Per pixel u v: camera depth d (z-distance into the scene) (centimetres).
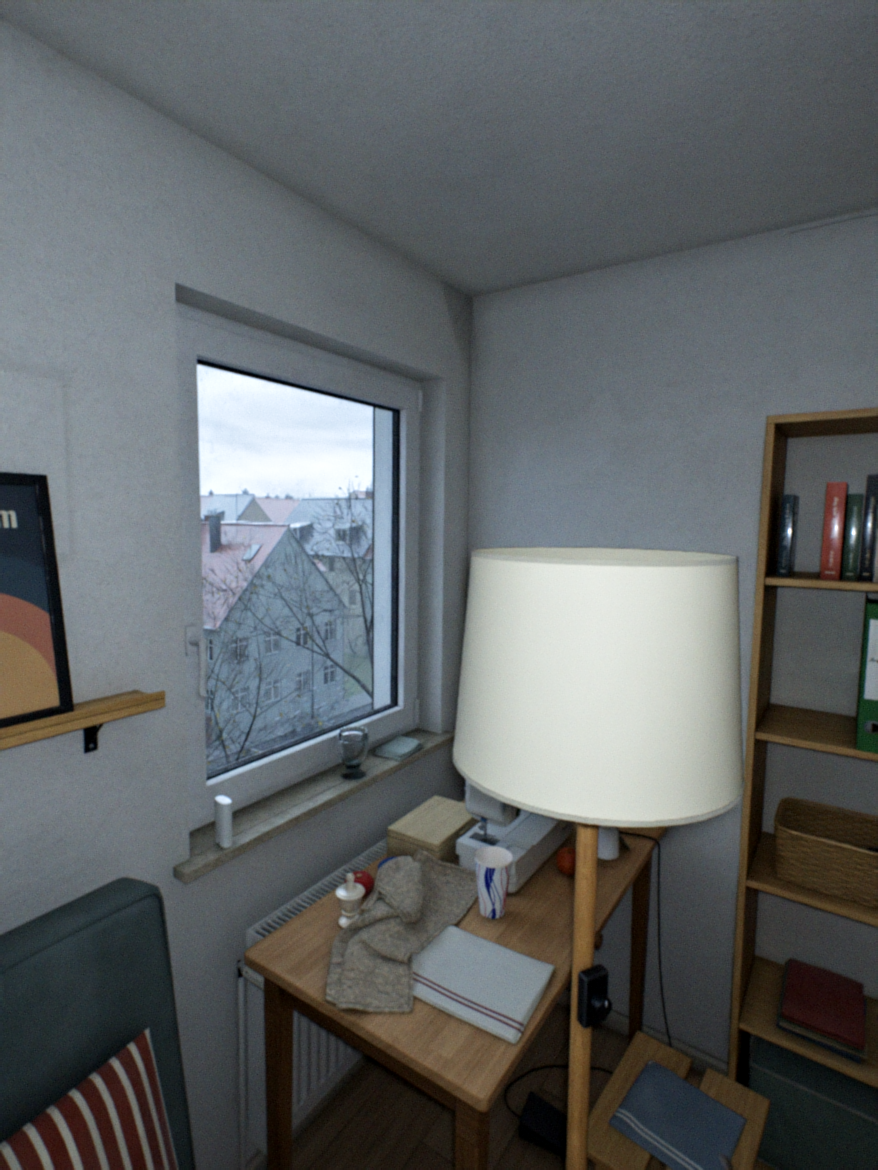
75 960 98.4
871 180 141.0
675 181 141.6
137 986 105.6
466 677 77.4
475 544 222.3
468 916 143.5
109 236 113.9
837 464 158.3
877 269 153.5
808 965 166.3
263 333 155.9
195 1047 141.2
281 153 132.7
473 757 74.2
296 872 163.6
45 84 104.2
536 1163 162.7
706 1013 189.2
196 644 139.5
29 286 103.9
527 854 155.2
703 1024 189.9
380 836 192.5
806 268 161.5
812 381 162.4
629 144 128.0
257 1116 149.4
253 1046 148.5
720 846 183.3
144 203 118.9
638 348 186.1
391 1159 163.2
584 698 65.0
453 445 212.0
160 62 107.2
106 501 116.4
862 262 155.0
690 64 105.9
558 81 110.1
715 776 67.3
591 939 83.6
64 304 108.4
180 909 135.4
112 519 117.5
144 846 127.4
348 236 164.2
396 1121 173.2
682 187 144.1
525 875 155.0
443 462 208.4
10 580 101.1
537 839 160.1
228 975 147.5
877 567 136.1
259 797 164.6
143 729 125.5
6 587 100.6
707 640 66.2
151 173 119.7
